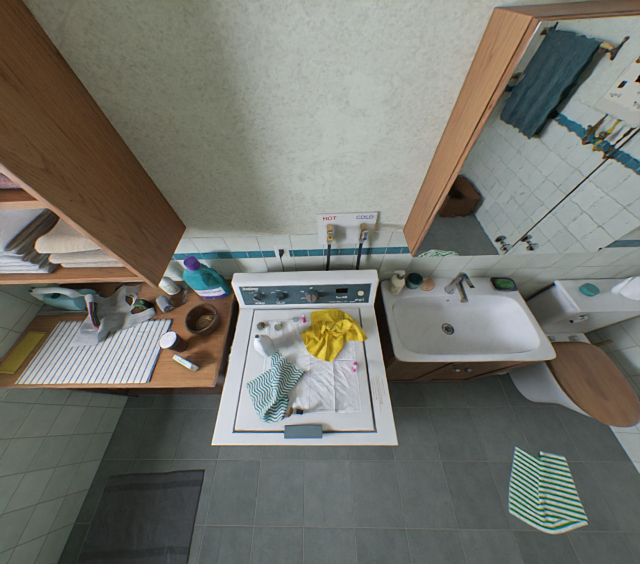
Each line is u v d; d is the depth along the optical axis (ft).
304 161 2.207
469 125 1.631
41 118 1.427
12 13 1.303
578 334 4.682
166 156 2.162
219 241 3.173
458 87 1.716
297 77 1.664
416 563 3.855
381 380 2.840
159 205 2.458
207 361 3.203
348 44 1.518
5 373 3.232
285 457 4.763
